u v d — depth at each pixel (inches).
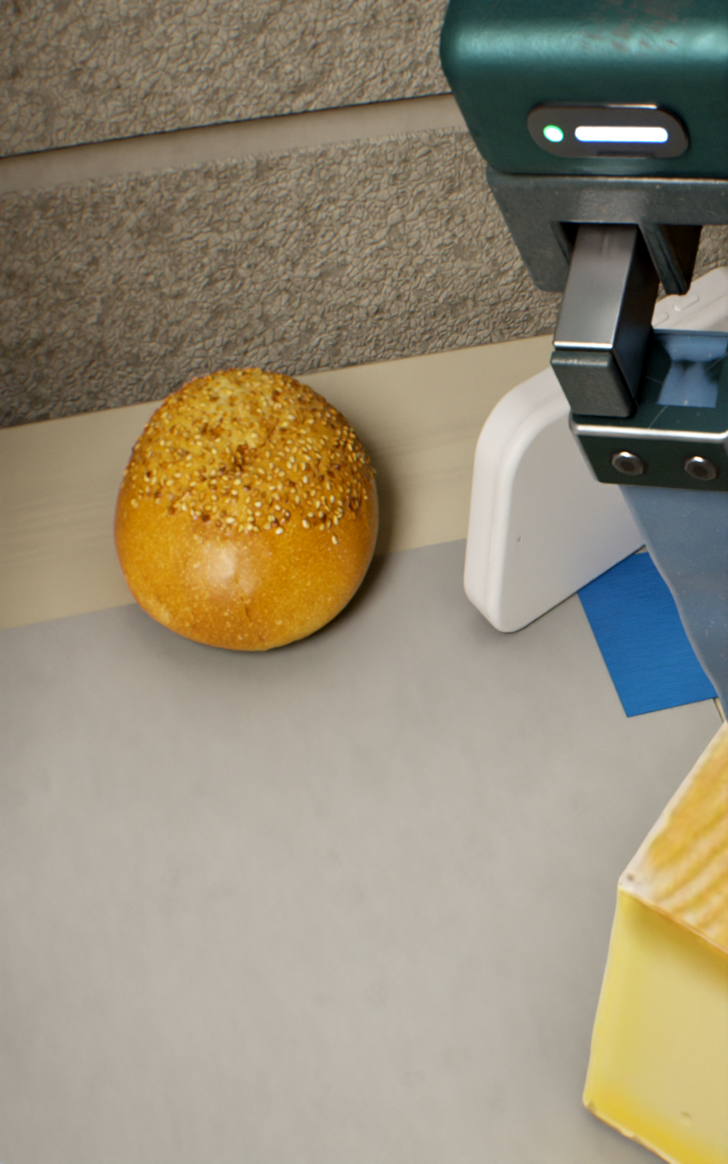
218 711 22.85
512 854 22.40
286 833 22.06
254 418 23.37
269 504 22.81
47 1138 19.47
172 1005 20.59
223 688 23.05
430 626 24.08
